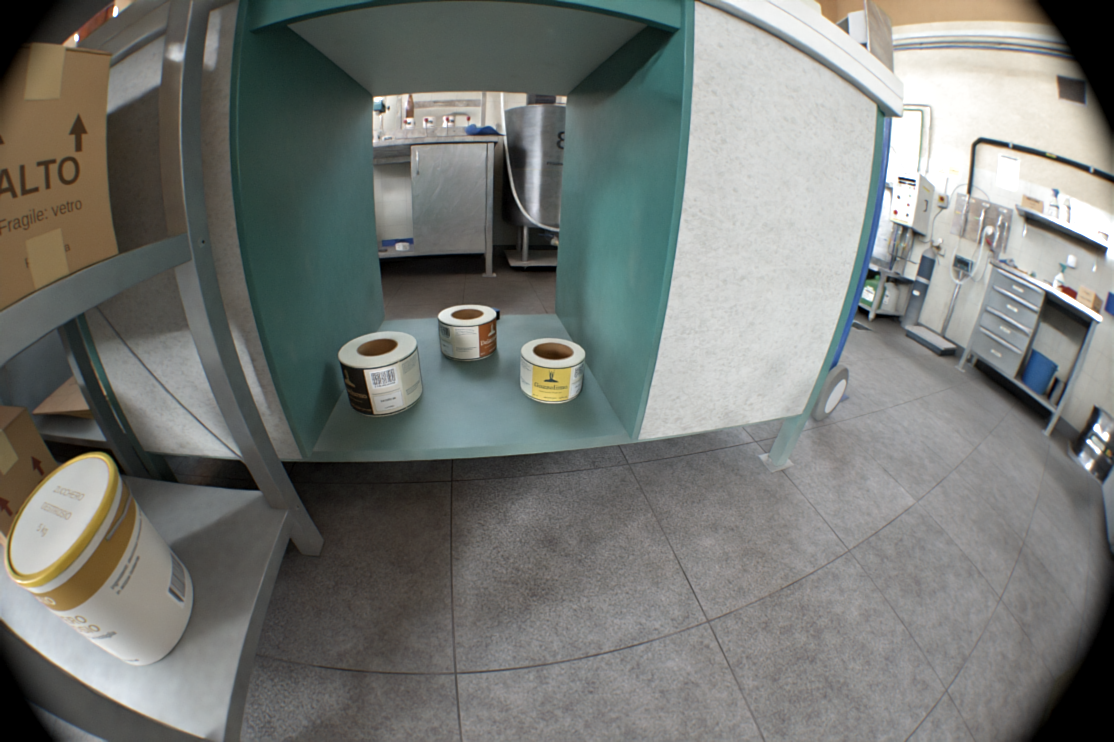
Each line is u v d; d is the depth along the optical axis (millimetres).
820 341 571
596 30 407
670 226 419
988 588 284
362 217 775
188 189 221
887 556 474
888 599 388
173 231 229
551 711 331
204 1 122
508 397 688
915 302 2052
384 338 655
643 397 544
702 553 565
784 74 321
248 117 266
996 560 328
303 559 492
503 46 490
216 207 289
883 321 2274
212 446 440
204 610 253
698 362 532
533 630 444
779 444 752
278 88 307
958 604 300
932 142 1522
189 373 374
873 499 626
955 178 1420
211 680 181
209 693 167
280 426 451
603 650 415
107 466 195
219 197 285
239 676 207
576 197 815
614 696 349
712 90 332
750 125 359
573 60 554
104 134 122
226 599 280
